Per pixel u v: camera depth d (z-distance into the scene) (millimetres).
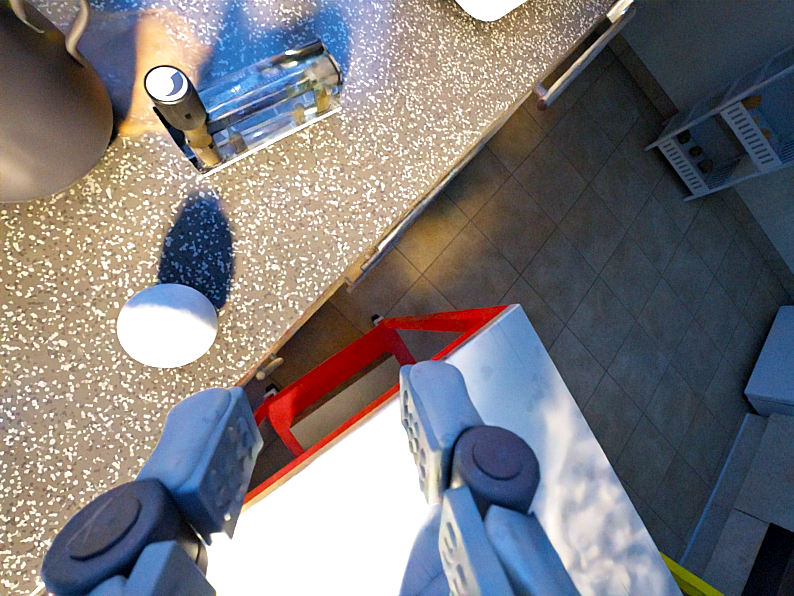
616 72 1552
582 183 1414
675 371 1480
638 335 1430
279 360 502
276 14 190
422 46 216
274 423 783
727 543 1279
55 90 116
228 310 169
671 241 1550
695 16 1263
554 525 283
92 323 151
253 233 176
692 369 1515
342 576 230
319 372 824
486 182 1271
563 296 1327
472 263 1220
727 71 1319
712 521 1411
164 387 157
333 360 854
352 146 196
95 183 156
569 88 1449
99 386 149
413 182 205
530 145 1351
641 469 1371
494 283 1239
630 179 1505
